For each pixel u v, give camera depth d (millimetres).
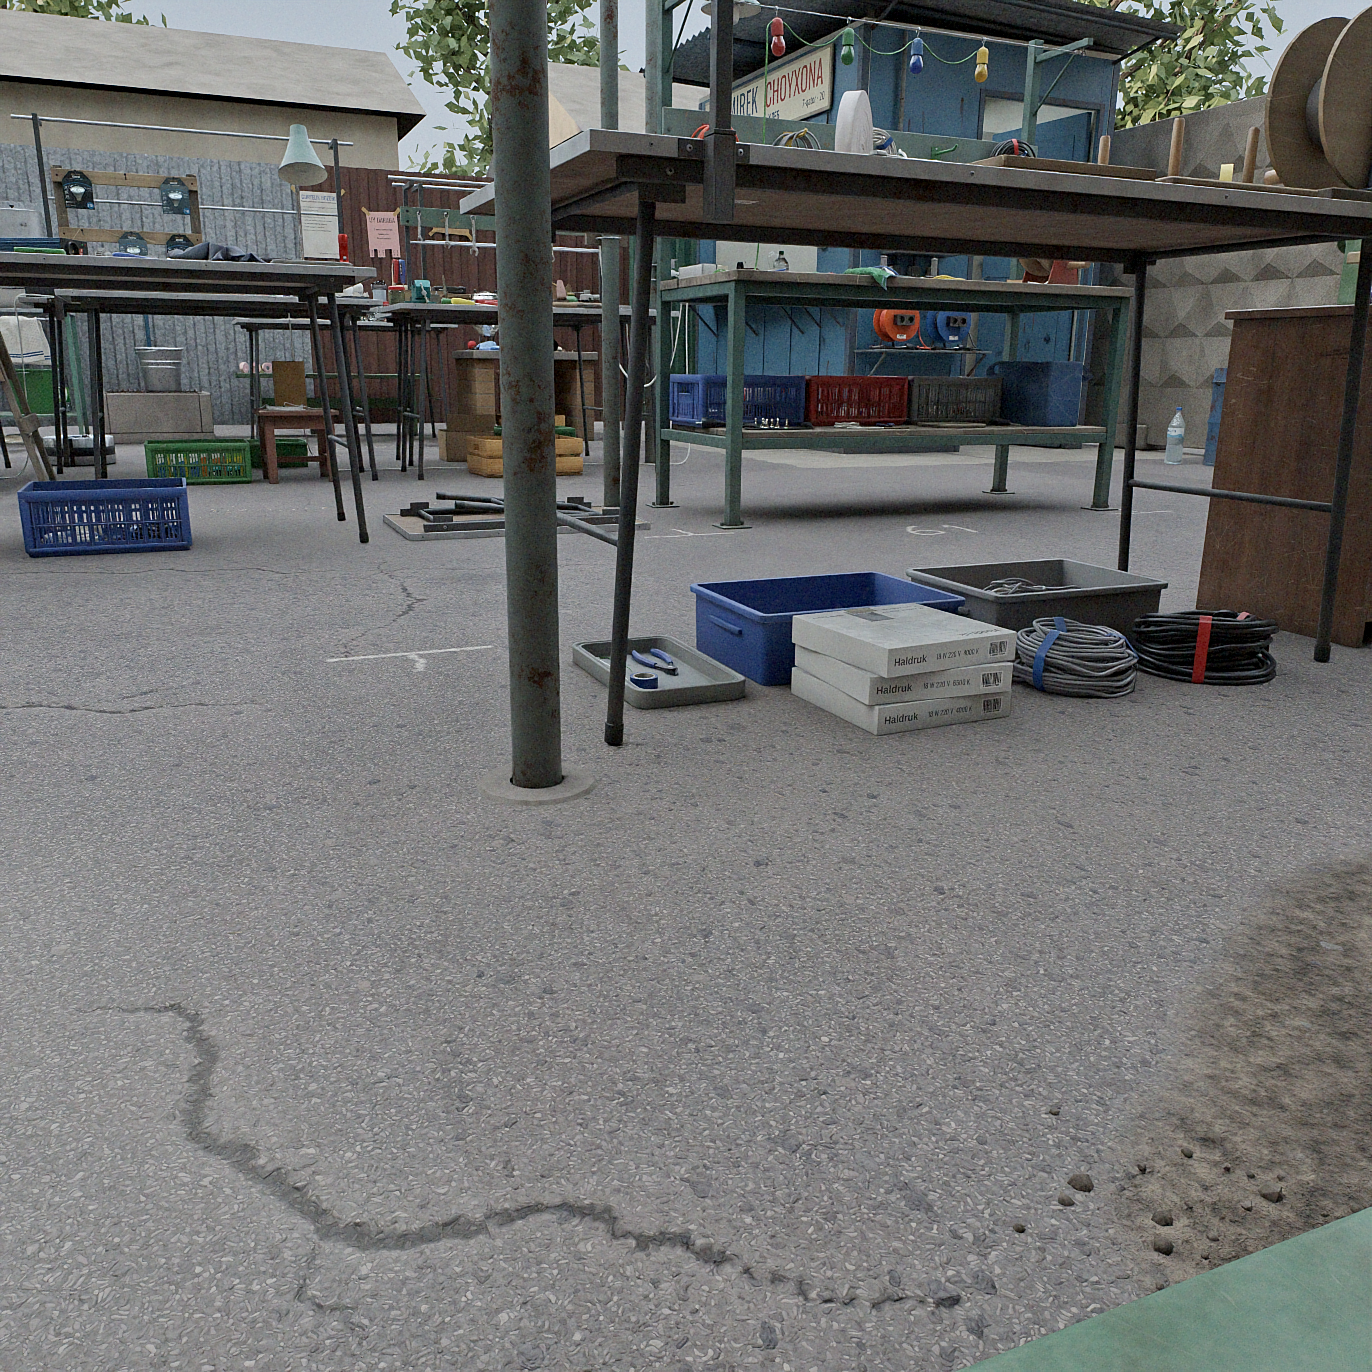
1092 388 7818
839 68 6466
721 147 1284
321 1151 750
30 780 1403
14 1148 749
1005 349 4633
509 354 1251
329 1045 866
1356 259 2548
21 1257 659
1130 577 2212
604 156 1322
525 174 1200
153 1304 627
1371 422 2082
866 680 1601
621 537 1487
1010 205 1524
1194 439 7073
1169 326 7152
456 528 3395
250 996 932
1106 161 1786
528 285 1229
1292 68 1794
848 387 4023
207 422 7205
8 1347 599
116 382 7599
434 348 8351
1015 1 6106
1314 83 1819
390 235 8022
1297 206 1675
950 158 4271
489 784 1392
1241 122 6548
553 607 1338
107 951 1000
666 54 3786
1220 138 6684
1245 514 2349
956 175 1443
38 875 1145
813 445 3706
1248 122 6505
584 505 3943
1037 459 6598
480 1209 700
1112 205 1589
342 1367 590
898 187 1453
